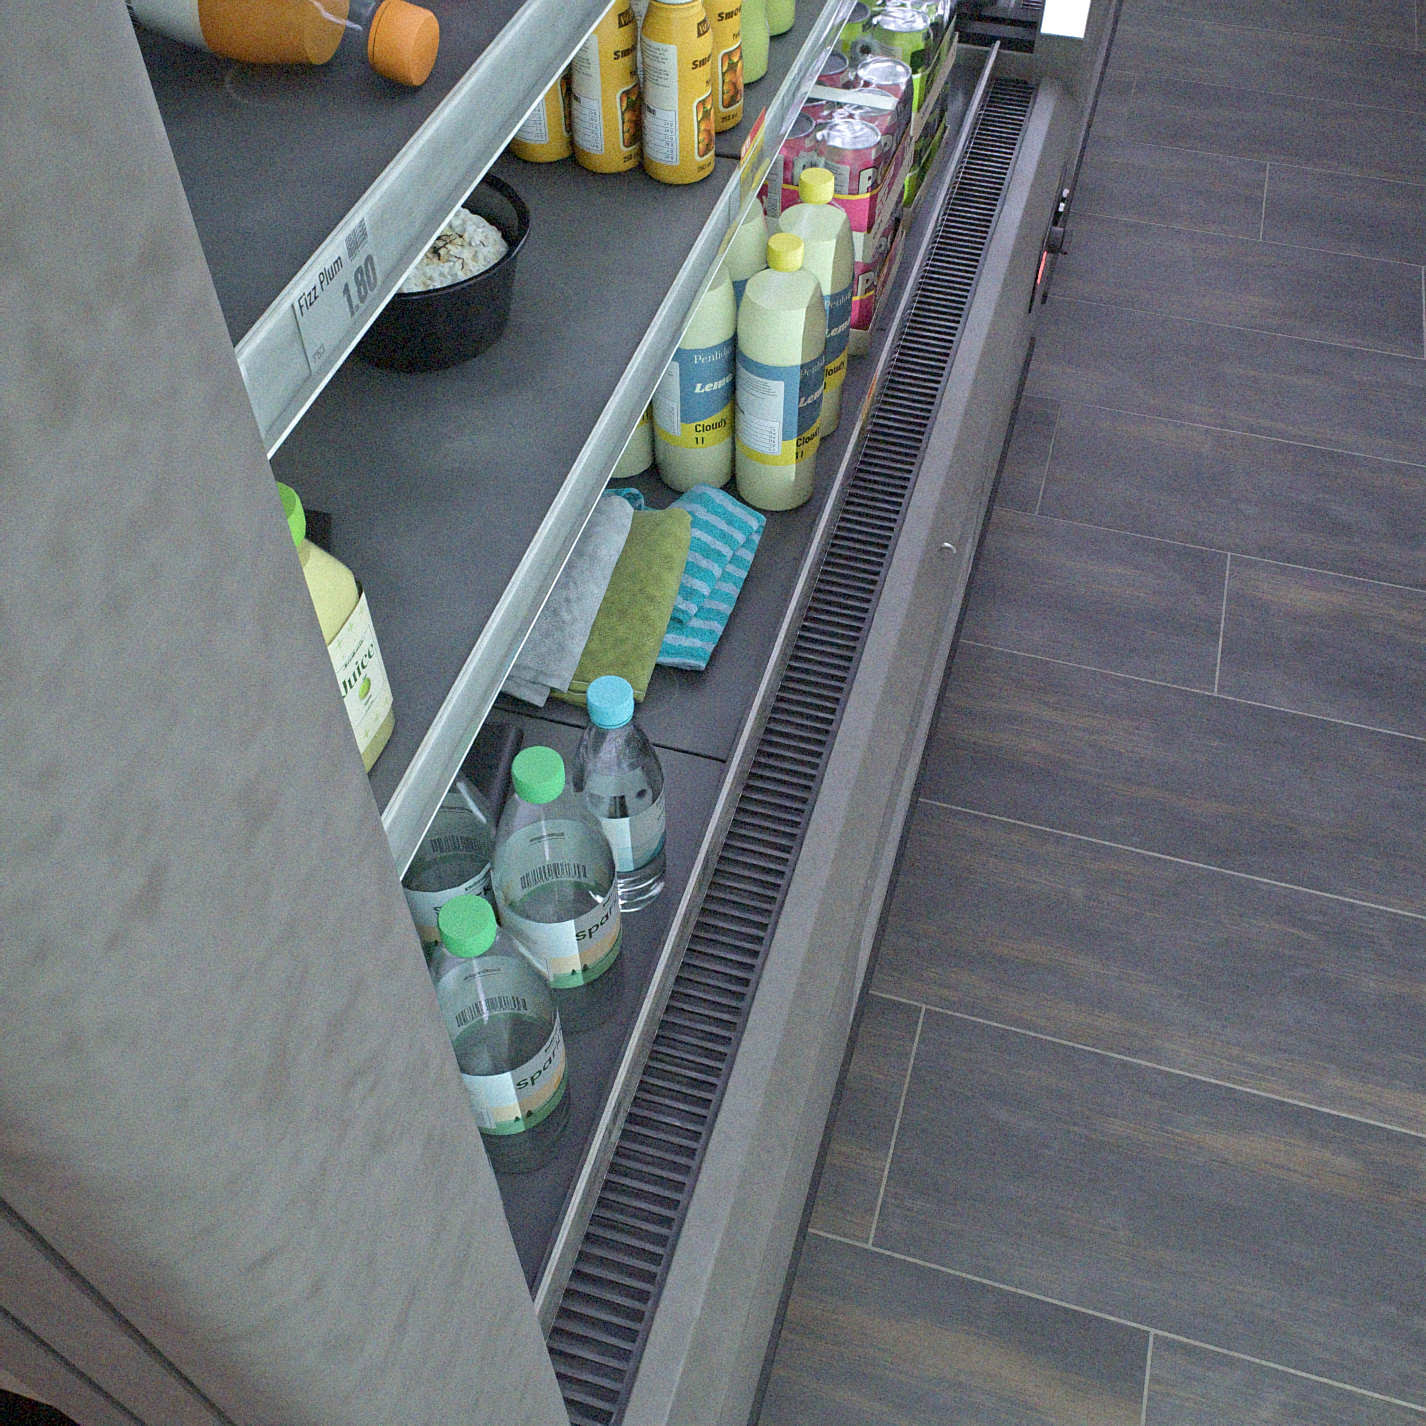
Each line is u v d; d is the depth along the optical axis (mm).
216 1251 153
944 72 1670
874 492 1491
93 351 97
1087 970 1768
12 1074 116
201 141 590
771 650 1223
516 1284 280
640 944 1079
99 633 104
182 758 119
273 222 553
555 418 915
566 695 1220
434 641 792
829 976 1084
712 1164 965
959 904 1828
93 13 90
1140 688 2060
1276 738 2003
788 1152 1002
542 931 916
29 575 96
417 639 793
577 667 1219
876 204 1425
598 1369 944
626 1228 1003
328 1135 169
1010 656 2098
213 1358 179
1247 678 2073
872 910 1415
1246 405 2470
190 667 117
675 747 1199
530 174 1101
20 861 102
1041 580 2198
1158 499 2316
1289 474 2356
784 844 1147
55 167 90
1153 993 1748
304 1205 166
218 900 130
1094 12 1848
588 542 1227
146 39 647
